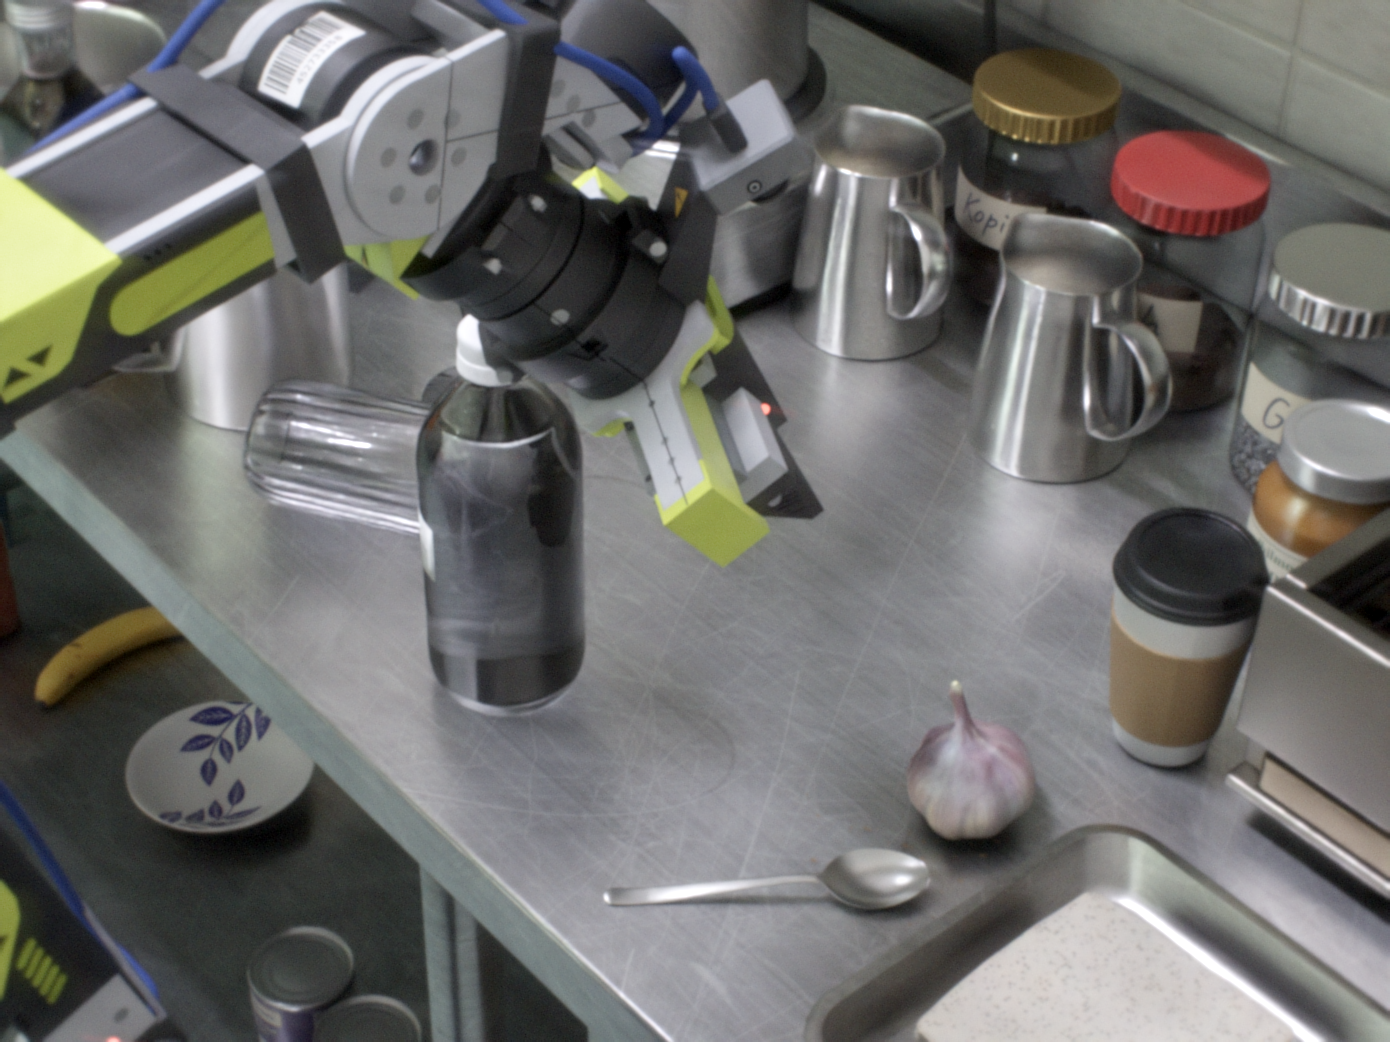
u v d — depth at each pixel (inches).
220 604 45.42
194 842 75.80
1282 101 51.61
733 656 44.51
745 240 52.01
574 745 42.60
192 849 75.56
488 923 41.07
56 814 76.65
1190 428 50.30
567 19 31.02
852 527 47.54
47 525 100.61
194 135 28.58
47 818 76.51
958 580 46.32
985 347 48.42
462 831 40.92
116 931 72.88
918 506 48.10
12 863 30.15
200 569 46.21
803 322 52.37
